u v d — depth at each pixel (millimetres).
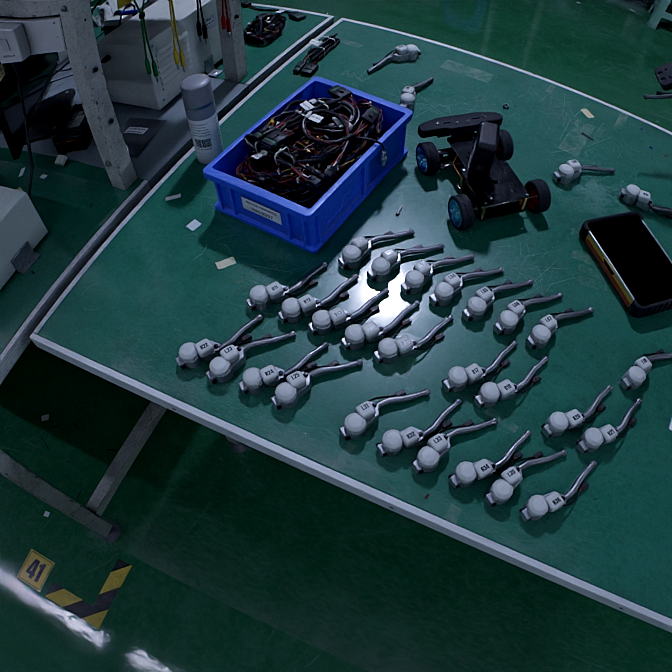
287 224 920
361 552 1612
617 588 842
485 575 1636
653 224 1106
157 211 963
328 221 953
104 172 984
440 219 1030
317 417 869
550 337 973
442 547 1647
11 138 851
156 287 909
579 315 985
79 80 707
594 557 853
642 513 887
